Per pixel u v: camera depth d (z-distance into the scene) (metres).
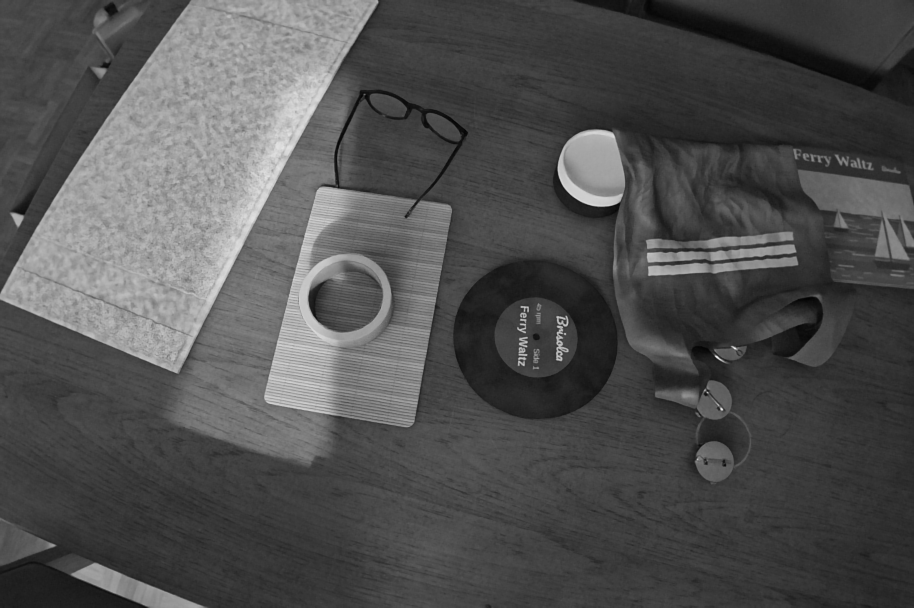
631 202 0.586
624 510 0.532
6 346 0.563
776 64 0.698
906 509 0.533
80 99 1.181
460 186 0.629
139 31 0.692
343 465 0.539
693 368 0.540
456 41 0.690
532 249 0.609
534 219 0.619
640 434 0.554
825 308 0.526
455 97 0.665
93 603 0.509
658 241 0.591
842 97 0.686
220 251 0.596
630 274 0.595
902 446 0.553
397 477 0.537
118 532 0.513
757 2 0.714
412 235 0.608
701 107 0.671
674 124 0.662
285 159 0.631
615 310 0.591
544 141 0.649
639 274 0.594
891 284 0.600
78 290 0.580
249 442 0.543
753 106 0.675
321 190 0.621
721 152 0.620
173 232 0.602
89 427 0.542
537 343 0.575
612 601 0.507
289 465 0.538
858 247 0.613
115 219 0.605
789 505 0.534
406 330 0.577
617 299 0.589
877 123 0.677
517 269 0.598
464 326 0.579
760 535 0.526
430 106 0.660
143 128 0.641
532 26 0.701
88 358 0.562
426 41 0.689
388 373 0.564
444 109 0.659
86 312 0.573
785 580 0.513
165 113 0.648
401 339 0.574
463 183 0.630
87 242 0.597
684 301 0.591
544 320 0.583
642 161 0.575
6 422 0.539
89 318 0.571
